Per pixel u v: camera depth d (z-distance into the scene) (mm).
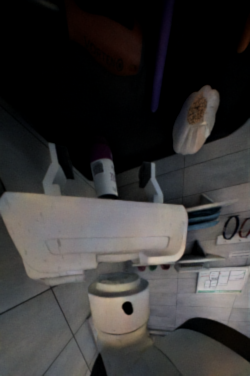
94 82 116
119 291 104
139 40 86
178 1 81
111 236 103
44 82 111
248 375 71
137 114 151
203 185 761
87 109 138
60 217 88
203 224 664
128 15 78
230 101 152
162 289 1173
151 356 85
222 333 98
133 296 97
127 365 82
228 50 107
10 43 88
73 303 341
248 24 89
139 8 82
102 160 180
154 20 87
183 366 74
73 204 88
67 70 106
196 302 1138
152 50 101
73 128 157
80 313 372
